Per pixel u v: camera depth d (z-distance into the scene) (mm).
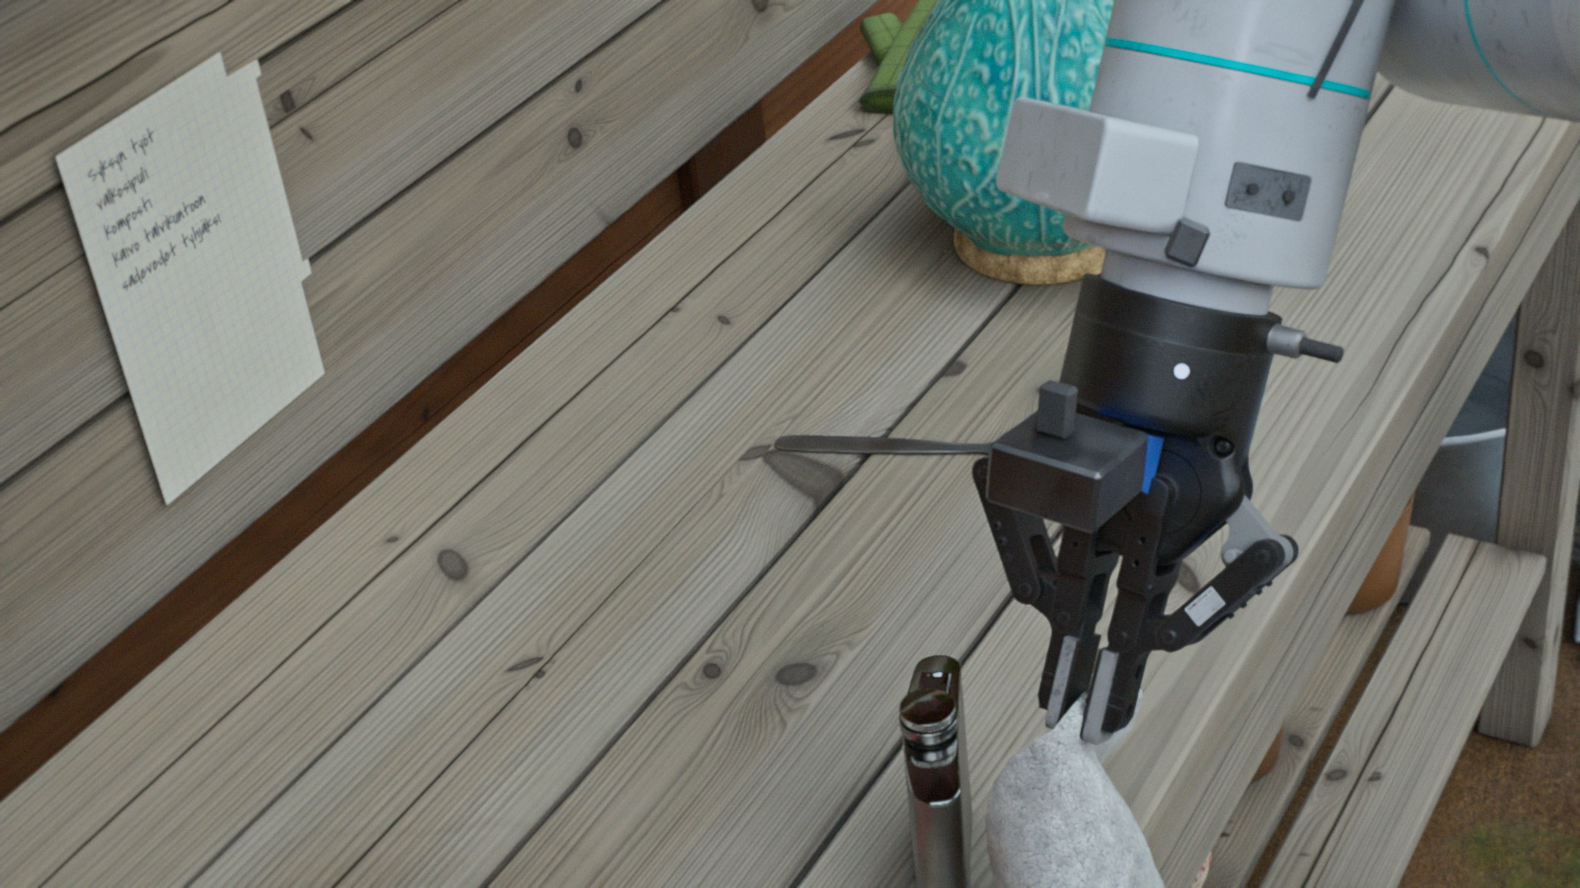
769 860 1014
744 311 1420
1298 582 1153
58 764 1122
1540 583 2099
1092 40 1316
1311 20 765
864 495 1240
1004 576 1168
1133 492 779
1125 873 870
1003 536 860
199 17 1154
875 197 1527
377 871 1034
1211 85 771
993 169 1332
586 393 1358
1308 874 1779
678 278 1463
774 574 1189
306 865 1042
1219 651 1101
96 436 1154
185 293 1184
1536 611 2119
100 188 1115
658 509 1249
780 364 1362
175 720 1141
